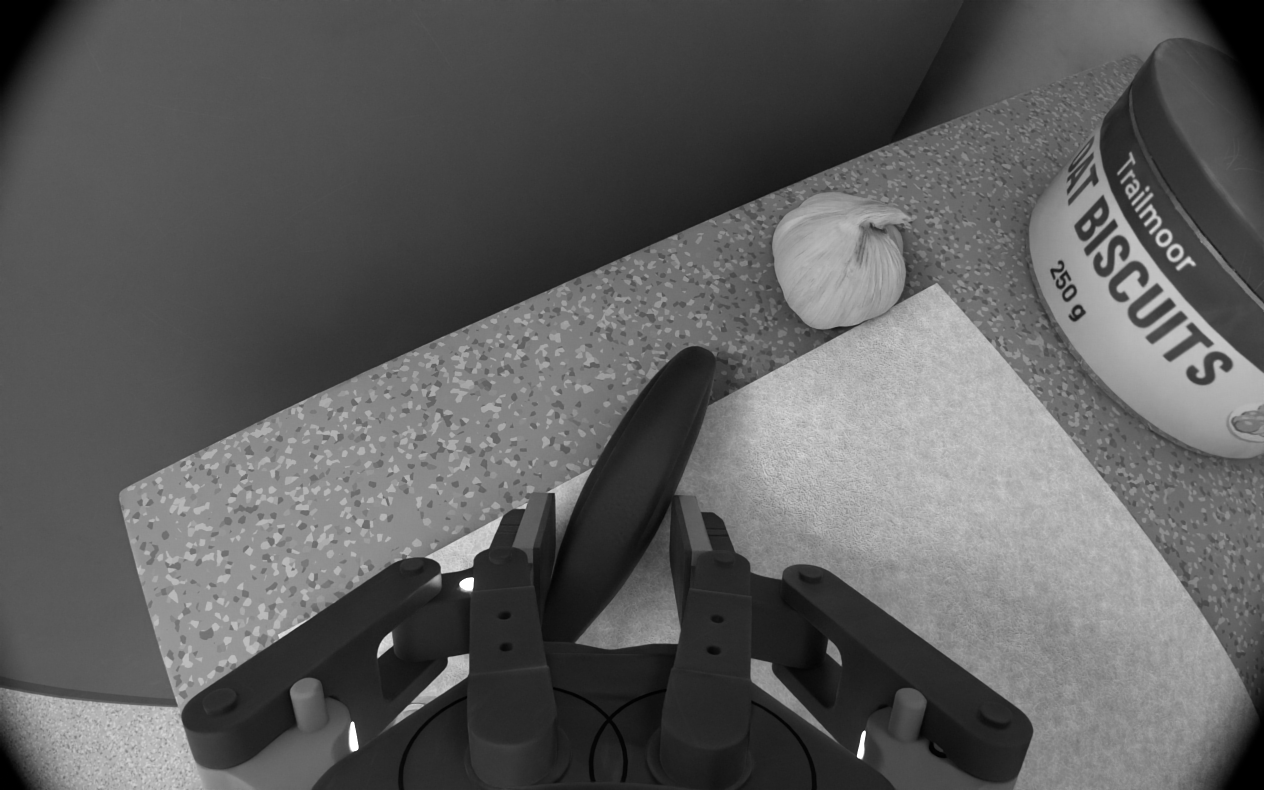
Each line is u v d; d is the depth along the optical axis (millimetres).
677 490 199
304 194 217
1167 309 196
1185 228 181
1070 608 191
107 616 368
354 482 197
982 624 187
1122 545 202
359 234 247
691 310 236
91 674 418
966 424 218
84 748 879
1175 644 187
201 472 194
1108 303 218
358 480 197
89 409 234
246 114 181
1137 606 192
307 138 200
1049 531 202
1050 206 250
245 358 266
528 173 272
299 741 91
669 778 80
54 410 223
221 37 158
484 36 206
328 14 171
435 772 80
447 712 92
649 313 234
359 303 280
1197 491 219
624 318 232
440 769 81
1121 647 186
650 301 236
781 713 94
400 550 189
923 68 372
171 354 239
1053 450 216
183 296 221
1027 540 200
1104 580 196
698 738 77
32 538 269
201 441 292
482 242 292
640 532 163
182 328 232
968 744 87
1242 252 164
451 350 221
